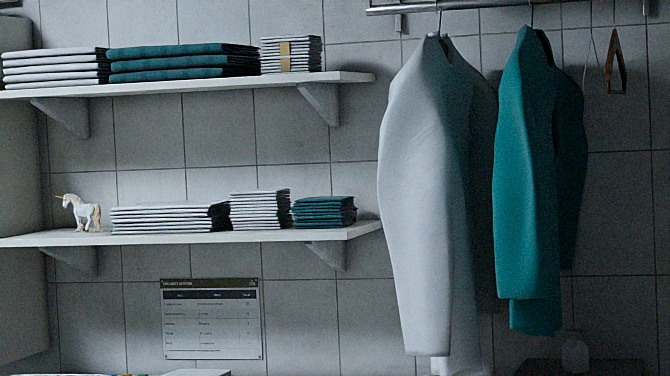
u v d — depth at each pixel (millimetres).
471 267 3242
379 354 3508
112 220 3393
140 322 3694
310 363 3563
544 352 3387
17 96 3397
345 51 3485
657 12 3260
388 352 3501
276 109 3547
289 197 3551
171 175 3642
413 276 2919
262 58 3299
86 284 3733
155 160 3652
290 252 3560
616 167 3310
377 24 3457
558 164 3330
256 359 3605
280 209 3354
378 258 3494
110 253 3707
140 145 3662
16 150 3629
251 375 3611
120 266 3701
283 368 3585
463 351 2943
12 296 3585
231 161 3592
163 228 3362
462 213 2928
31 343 3672
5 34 3593
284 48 3284
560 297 3126
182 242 3295
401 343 3490
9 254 3577
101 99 3686
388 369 3504
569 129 3329
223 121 3591
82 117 3660
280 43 3286
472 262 3247
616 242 3321
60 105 3544
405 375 3492
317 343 3554
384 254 3488
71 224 3735
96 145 3699
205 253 3627
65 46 3707
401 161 2921
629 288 3319
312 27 3506
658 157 3281
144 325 3691
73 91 3353
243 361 3616
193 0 3594
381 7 3142
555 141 3283
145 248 3676
